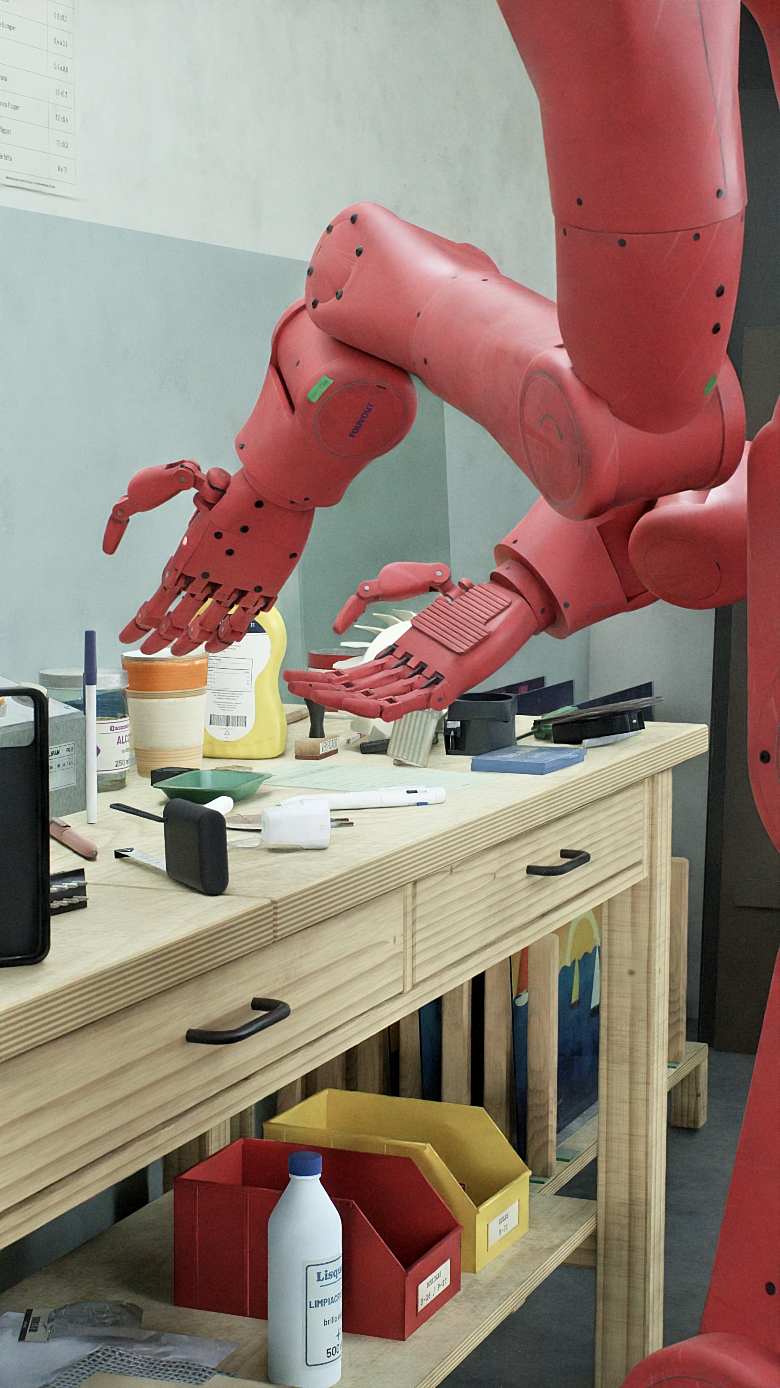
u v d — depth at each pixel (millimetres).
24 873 1348
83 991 1321
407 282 1411
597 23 1092
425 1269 2238
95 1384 1832
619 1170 2547
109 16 2615
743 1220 1327
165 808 1599
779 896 4011
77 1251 2438
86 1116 1409
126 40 2652
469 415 1359
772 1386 1285
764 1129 1311
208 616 1641
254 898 1551
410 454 3483
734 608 4057
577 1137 3131
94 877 1624
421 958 1905
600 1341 2573
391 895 1840
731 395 1216
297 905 1583
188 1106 1532
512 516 3908
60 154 2528
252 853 1724
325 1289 2071
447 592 1682
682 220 1126
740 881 4036
